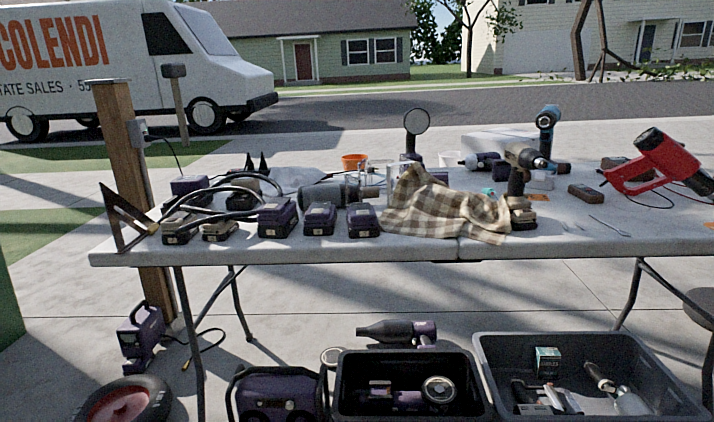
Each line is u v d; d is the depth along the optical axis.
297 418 1.258
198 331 1.851
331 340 1.744
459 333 1.746
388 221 1.064
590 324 1.761
